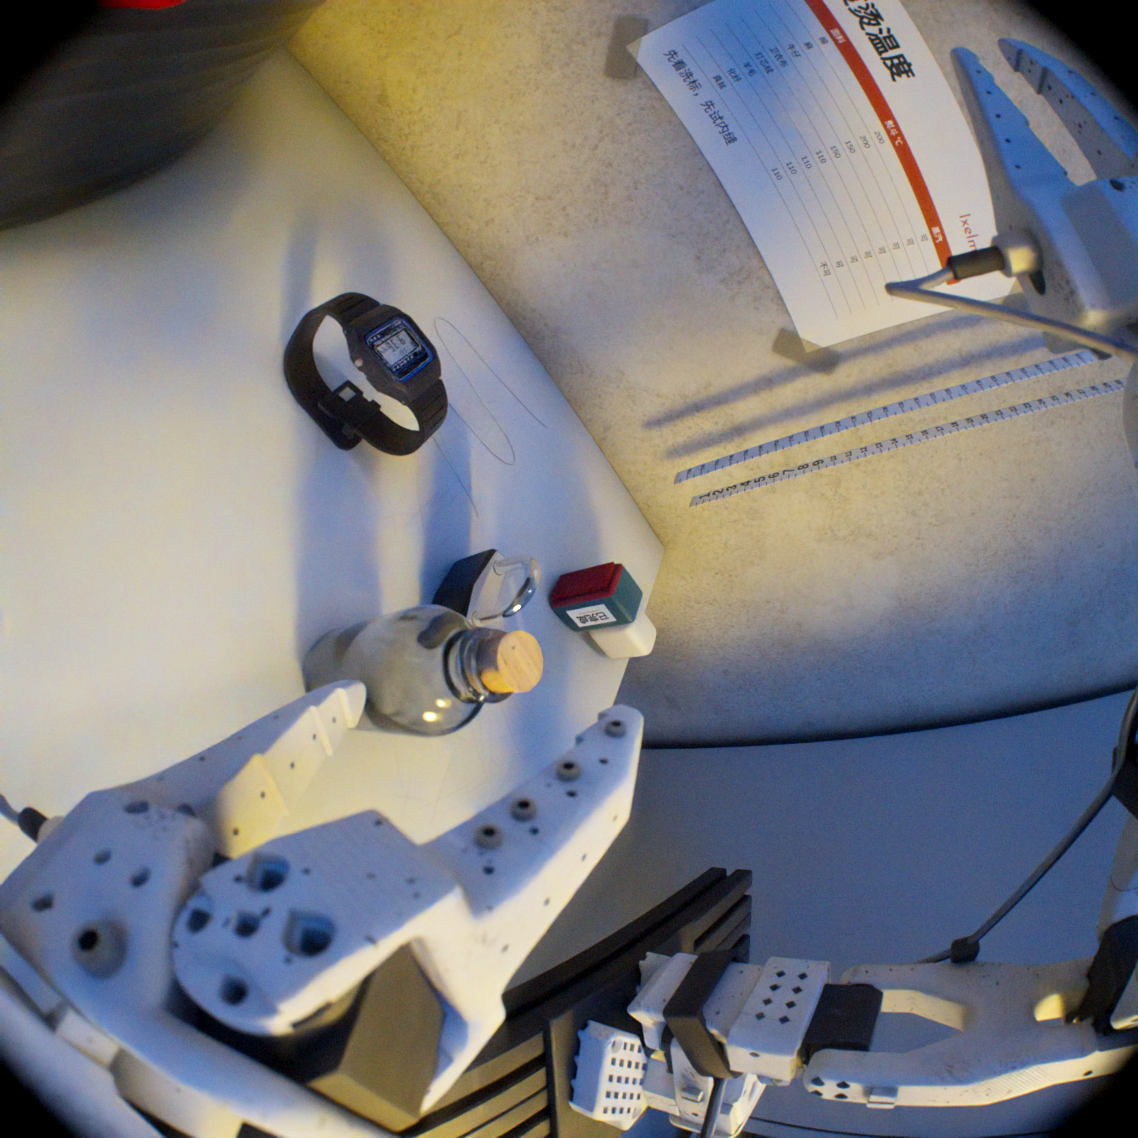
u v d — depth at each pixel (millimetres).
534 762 252
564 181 232
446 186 251
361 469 207
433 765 206
